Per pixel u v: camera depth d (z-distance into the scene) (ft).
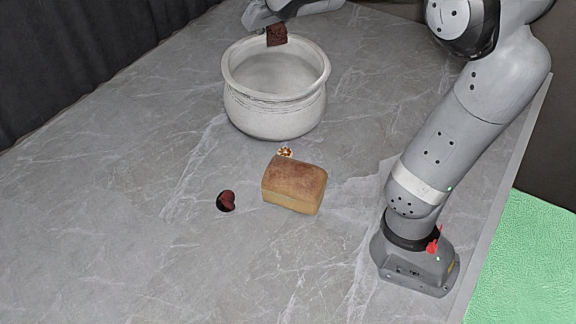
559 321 5.921
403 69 5.219
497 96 2.033
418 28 5.807
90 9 4.468
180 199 3.931
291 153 4.261
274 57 4.443
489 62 1.992
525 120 4.675
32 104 4.341
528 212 7.093
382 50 5.470
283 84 4.642
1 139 4.215
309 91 3.692
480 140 2.268
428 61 5.329
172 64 5.237
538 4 1.940
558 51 5.638
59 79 4.485
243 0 6.237
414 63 5.299
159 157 4.259
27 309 3.254
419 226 3.008
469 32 1.830
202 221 3.779
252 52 4.249
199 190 3.999
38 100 4.390
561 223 6.960
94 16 4.543
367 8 6.128
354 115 4.681
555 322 5.911
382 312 3.267
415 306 3.300
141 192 3.978
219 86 4.976
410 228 3.042
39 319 3.206
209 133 4.481
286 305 3.295
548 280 6.313
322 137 4.460
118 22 4.816
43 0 4.012
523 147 4.411
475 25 1.804
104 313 3.240
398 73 5.167
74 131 4.480
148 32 5.268
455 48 1.939
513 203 7.208
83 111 4.679
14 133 4.340
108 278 3.423
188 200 3.924
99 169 4.151
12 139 4.323
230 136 4.456
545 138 6.531
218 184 4.047
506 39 1.925
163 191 3.988
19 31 3.939
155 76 5.083
